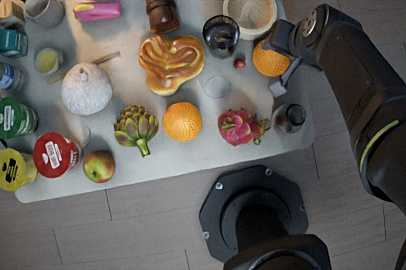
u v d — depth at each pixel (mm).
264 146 770
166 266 1508
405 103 215
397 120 205
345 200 1449
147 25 794
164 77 746
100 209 1535
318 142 1463
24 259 1567
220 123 687
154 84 754
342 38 337
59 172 698
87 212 1540
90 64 730
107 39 802
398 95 224
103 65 801
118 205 1528
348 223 1446
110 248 1529
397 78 255
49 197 809
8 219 1576
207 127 780
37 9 781
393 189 185
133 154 792
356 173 1447
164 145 787
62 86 709
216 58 780
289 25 525
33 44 819
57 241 1551
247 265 640
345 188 1450
